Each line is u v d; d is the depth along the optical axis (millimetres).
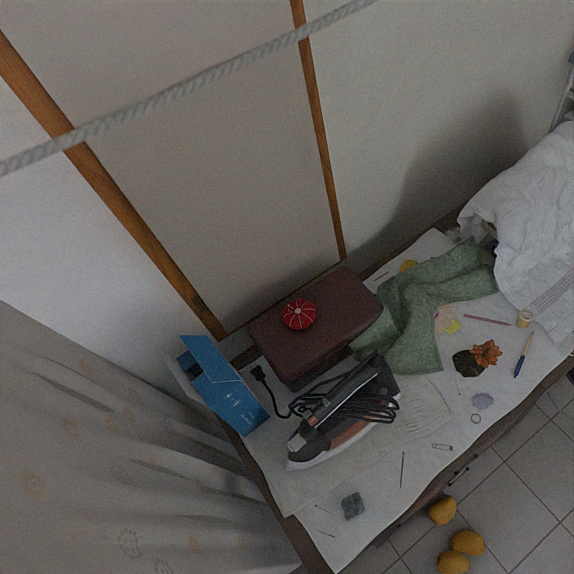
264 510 1217
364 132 1028
